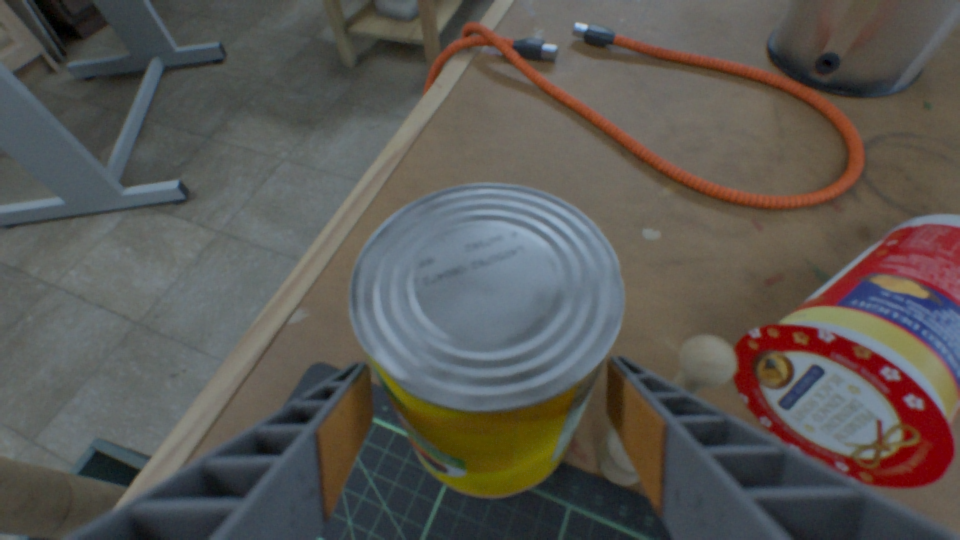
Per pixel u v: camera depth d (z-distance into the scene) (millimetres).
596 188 284
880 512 65
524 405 108
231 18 1937
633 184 284
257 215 1319
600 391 215
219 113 1588
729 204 271
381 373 121
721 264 249
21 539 507
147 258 1256
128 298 1187
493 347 118
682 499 87
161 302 1174
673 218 268
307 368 229
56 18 1830
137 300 1182
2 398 1055
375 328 122
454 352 117
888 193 269
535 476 176
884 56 291
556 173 292
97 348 1112
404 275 132
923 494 185
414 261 135
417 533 185
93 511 454
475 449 135
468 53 370
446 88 347
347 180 1375
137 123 1527
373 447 204
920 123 298
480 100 337
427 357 117
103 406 1031
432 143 314
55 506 416
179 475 78
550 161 299
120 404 1031
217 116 1579
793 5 318
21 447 991
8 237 1327
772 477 81
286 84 1658
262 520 72
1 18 1584
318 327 242
